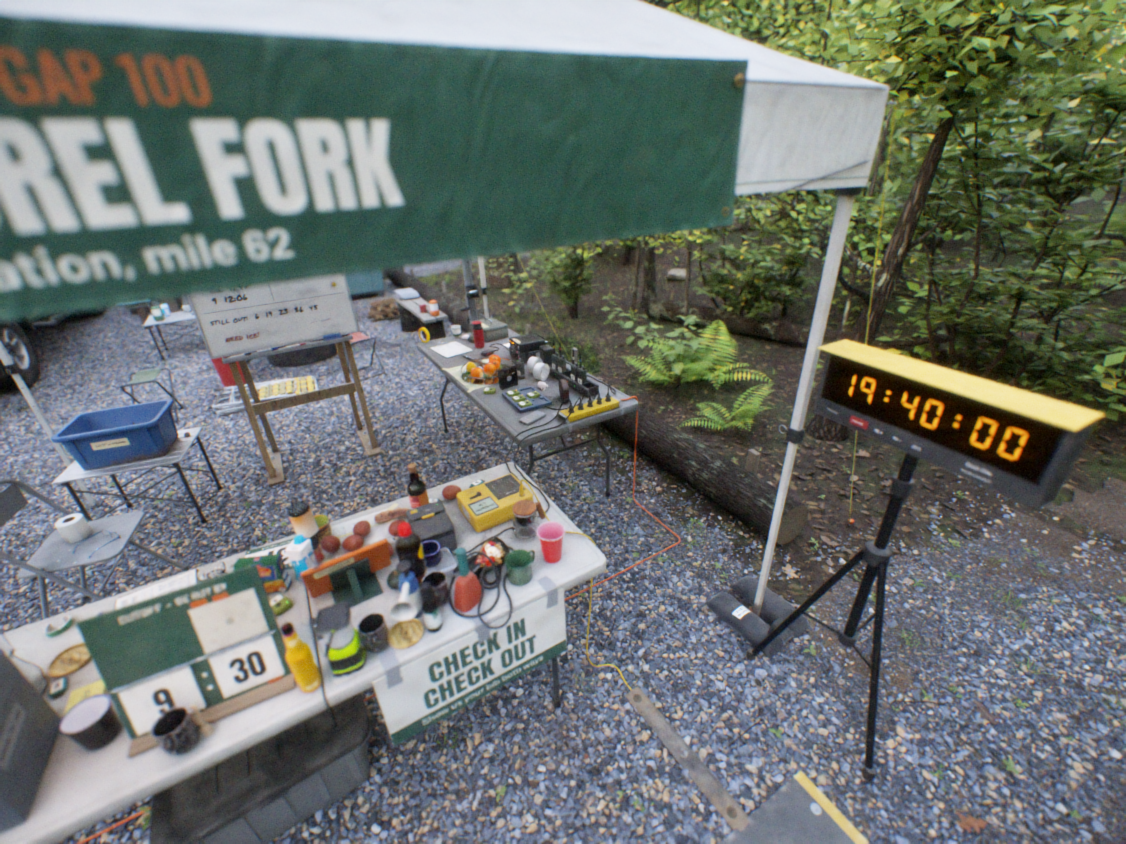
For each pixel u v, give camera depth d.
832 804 1.636
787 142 1.202
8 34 0.536
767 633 2.134
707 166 1.085
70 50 0.562
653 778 1.727
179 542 2.932
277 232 0.735
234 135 0.664
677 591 2.468
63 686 1.310
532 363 3.089
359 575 1.585
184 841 1.358
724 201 1.146
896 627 2.237
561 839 1.583
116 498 3.384
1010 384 3.430
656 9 1.374
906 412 1.387
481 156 0.830
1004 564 2.542
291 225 0.741
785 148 1.204
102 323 7.600
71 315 8.153
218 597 1.198
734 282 5.694
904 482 1.474
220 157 0.666
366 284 8.219
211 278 0.711
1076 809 1.603
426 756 1.821
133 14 0.717
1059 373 3.446
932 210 3.708
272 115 0.675
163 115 0.621
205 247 0.695
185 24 0.721
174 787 1.485
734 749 1.802
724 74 1.022
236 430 4.229
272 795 1.462
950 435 1.301
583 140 0.916
